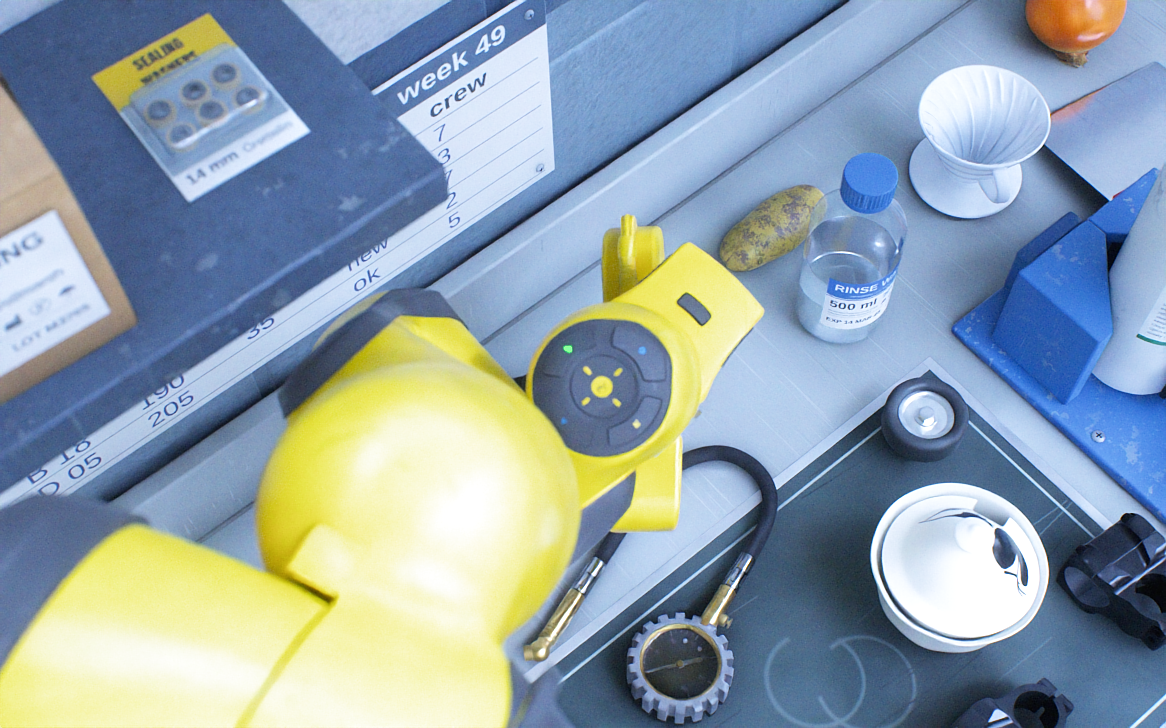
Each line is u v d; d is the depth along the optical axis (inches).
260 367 42.39
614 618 42.60
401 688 16.78
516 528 18.89
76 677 15.95
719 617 41.79
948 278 47.66
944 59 51.88
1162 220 38.89
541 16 38.78
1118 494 43.96
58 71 27.72
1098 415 44.76
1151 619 40.23
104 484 41.22
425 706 16.73
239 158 26.58
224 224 25.97
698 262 35.23
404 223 26.78
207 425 42.53
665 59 44.80
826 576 43.01
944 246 48.23
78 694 15.89
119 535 17.41
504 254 44.37
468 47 37.68
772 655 41.95
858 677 41.57
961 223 48.63
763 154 50.19
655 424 29.59
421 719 16.57
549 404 29.52
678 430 31.13
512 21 38.12
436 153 39.99
